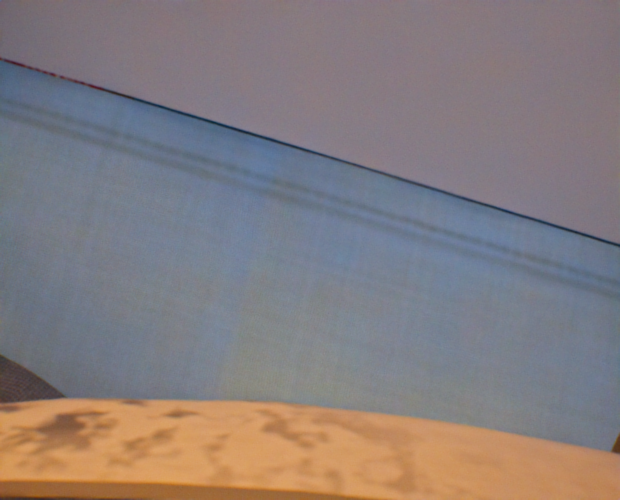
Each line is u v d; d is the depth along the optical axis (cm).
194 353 26.9
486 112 27.1
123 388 26.3
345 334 27.8
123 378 26.4
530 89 26.3
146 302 27.1
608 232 29.6
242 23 26.3
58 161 28.0
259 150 29.1
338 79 27.1
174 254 27.7
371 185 29.3
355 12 25.4
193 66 27.6
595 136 27.1
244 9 25.9
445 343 28.2
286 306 27.7
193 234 27.9
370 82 27.0
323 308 27.9
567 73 25.7
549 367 28.4
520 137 27.5
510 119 27.1
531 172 28.4
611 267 29.7
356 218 28.9
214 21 26.4
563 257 29.6
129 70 28.1
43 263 27.0
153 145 28.6
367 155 29.0
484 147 28.0
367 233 28.8
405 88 27.0
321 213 28.8
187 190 28.3
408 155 28.7
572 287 29.3
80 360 26.4
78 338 26.5
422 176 29.2
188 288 27.4
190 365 26.8
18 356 26.1
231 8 26.0
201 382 26.7
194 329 27.1
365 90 27.2
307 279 28.1
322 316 27.8
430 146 28.3
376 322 28.0
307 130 28.7
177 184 28.3
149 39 27.2
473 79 26.3
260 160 29.0
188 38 26.9
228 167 28.7
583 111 26.5
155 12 26.5
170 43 27.2
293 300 27.8
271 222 28.4
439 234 29.2
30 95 28.4
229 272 27.8
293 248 28.3
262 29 26.3
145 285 27.3
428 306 28.4
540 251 29.5
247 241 28.1
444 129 27.8
